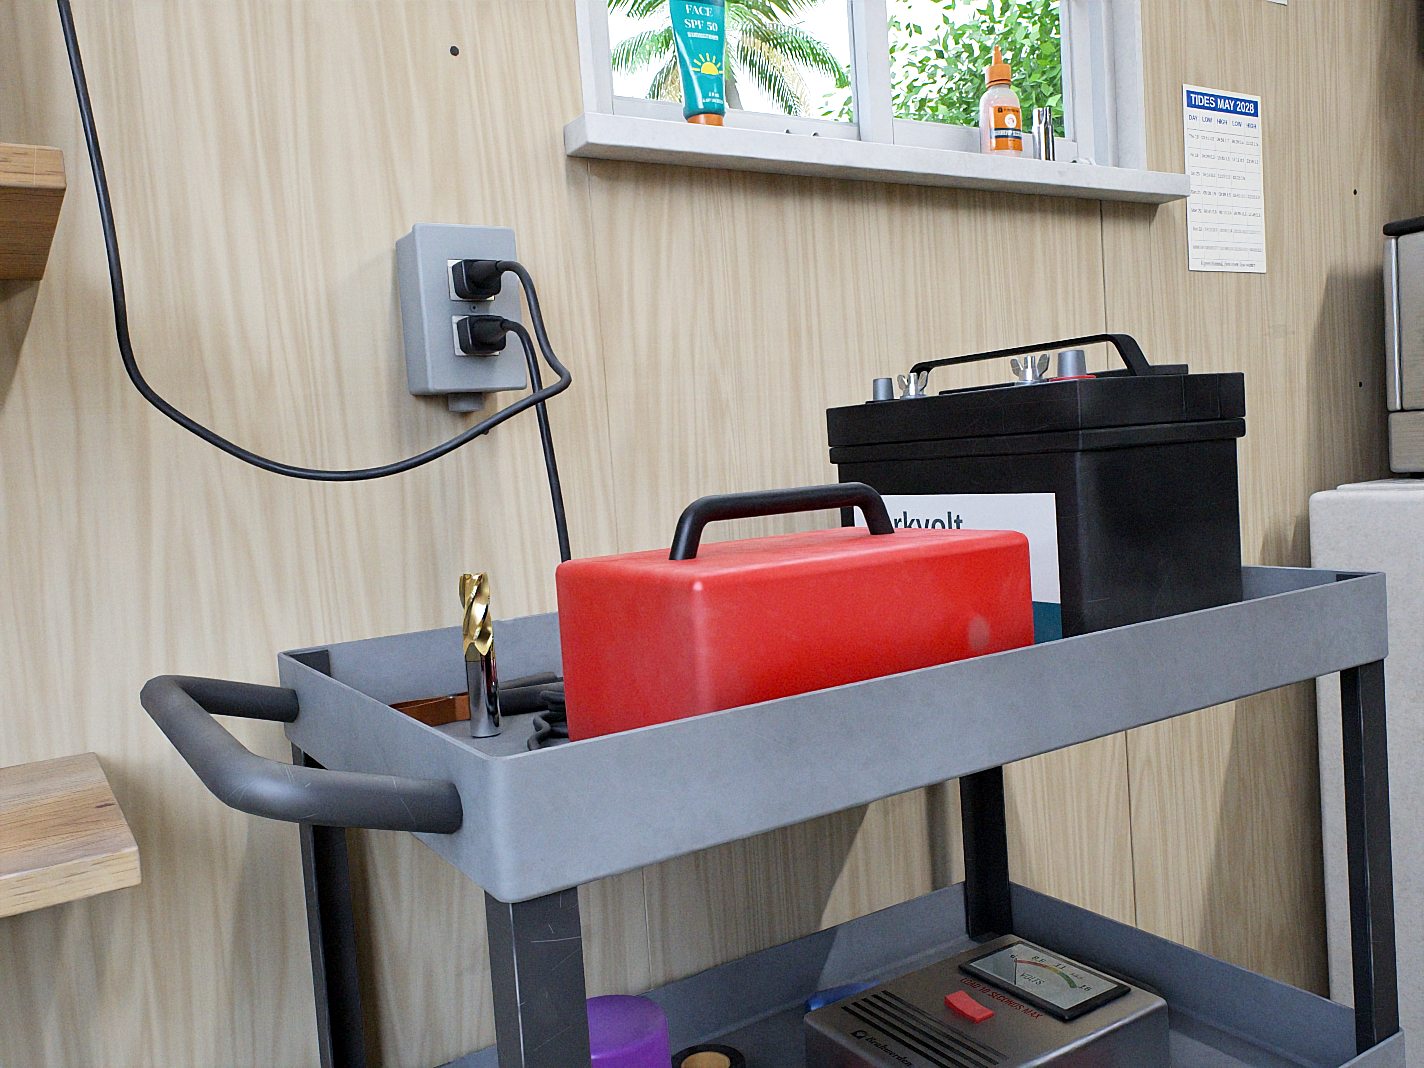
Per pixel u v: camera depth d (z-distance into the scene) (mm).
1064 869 1251
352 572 841
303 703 728
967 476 822
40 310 735
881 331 1102
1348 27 1505
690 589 528
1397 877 1350
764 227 1028
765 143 978
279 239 810
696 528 607
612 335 949
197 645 787
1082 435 732
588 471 940
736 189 1011
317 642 829
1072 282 1241
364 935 851
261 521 807
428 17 863
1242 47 1389
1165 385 773
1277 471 1445
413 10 857
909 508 877
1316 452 1489
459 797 487
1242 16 1387
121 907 766
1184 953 963
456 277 808
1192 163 1342
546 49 914
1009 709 602
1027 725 609
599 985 954
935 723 575
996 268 1181
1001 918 1134
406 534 861
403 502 860
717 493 1006
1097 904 1281
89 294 749
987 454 800
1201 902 1379
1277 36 1425
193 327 782
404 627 862
